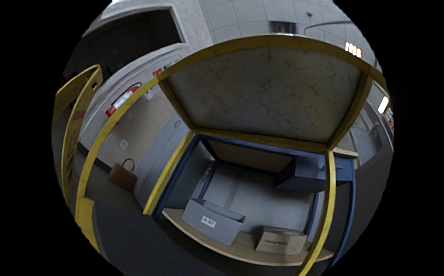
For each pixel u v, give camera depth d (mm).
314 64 127
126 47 950
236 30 1217
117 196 345
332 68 97
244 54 202
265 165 770
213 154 958
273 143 401
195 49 1270
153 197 365
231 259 290
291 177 397
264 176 906
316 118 237
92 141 317
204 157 1078
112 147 544
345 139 1563
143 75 721
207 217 439
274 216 617
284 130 357
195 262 106
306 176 330
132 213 180
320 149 284
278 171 775
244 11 784
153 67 793
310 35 614
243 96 320
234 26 1147
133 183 613
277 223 558
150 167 759
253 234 553
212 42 1584
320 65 117
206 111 467
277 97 265
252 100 318
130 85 623
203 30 1219
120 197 369
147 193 580
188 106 489
